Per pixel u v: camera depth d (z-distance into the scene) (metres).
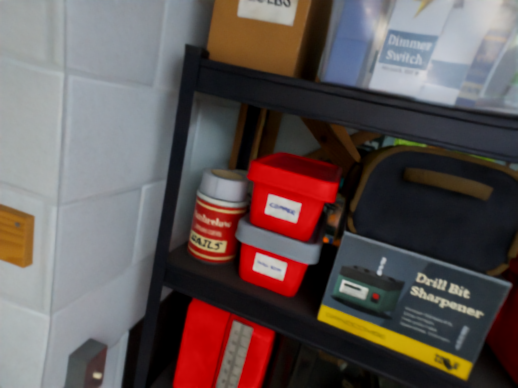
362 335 0.613
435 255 0.552
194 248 0.745
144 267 0.802
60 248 0.526
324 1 0.684
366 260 0.582
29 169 0.496
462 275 0.540
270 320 0.665
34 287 0.548
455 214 0.532
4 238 0.522
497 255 0.528
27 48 0.451
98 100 0.510
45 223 0.515
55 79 0.447
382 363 0.610
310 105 0.554
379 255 0.573
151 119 0.651
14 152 0.498
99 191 0.571
